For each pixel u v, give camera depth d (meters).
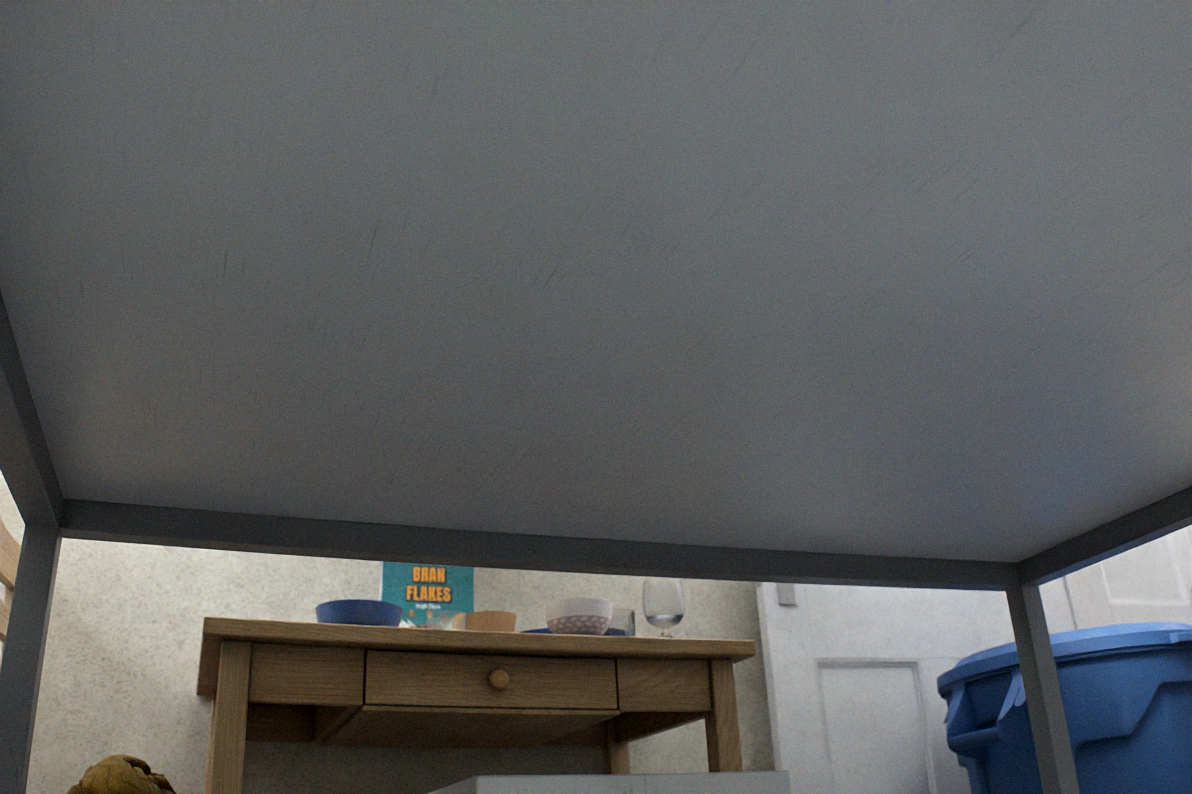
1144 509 1.497
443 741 1.941
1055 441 1.234
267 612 2.105
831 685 2.296
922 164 0.729
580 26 0.600
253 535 1.346
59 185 0.711
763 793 0.840
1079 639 1.830
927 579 1.670
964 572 1.701
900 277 0.871
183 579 2.075
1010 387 1.084
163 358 0.954
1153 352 1.020
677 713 1.899
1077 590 2.659
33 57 0.597
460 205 0.757
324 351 0.954
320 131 0.675
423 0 0.576
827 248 0.826
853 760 2.231
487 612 1.965
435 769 2.081
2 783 1.120
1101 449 1.267
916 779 2.255
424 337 0.937
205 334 0.916
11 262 0.796
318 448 1.163
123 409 1.052
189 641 2.026
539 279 0.854
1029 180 0.749
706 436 1.172
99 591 2.007
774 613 2.320
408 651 1.627
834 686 2.297
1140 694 1.773
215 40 0.595
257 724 1.943
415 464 1.217
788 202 0.767
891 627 2.397
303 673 1.544
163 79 0.622
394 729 1.763
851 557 1.639
